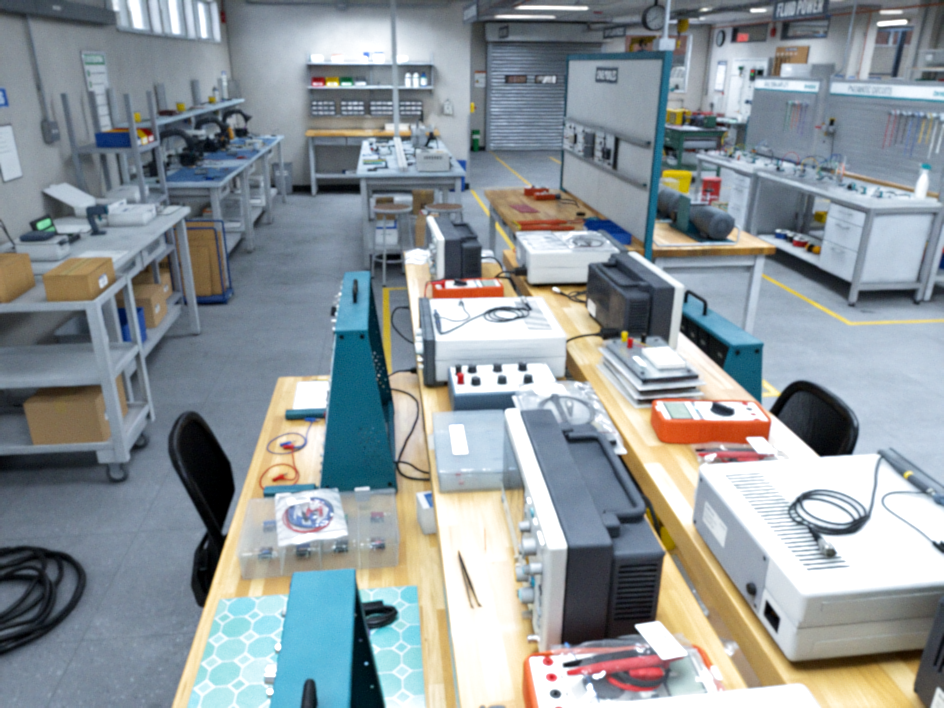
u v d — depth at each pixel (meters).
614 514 0.782
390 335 5.180
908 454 3.635
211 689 1.302
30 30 4.335
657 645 0.705
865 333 5.274
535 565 0.746
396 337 5.143
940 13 9.250
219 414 4.004
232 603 1.509
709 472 0.942
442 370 1.420
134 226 4.308
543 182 11.914
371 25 10.190
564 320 1.823
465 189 11.188
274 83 10.332
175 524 3.050
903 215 5.657
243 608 1.495
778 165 6.994
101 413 3.260
